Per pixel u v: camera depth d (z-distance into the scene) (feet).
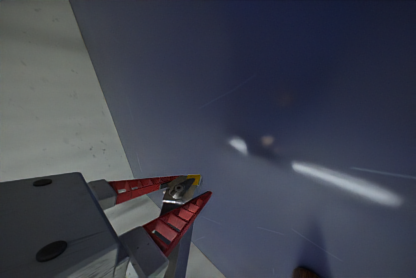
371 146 0.308
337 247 0.468
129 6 0.620
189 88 0.597
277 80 0.371
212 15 0.407
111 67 1.029
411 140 0.268
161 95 0.760
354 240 0.421
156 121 0.933
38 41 1.014
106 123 1.654
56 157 1.472
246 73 0.415
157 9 0.527
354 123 0.310
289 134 0.411
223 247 1.127
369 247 0.402
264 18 0.333
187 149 0.828
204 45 0.465
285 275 0.734
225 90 0.487
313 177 0.419
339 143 0.343
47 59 1.082
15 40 0.945
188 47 0.510
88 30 1.011
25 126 1.195
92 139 1.628
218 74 0.478
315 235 0.504
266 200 0.588
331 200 0.414
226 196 0.774
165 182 0.419
